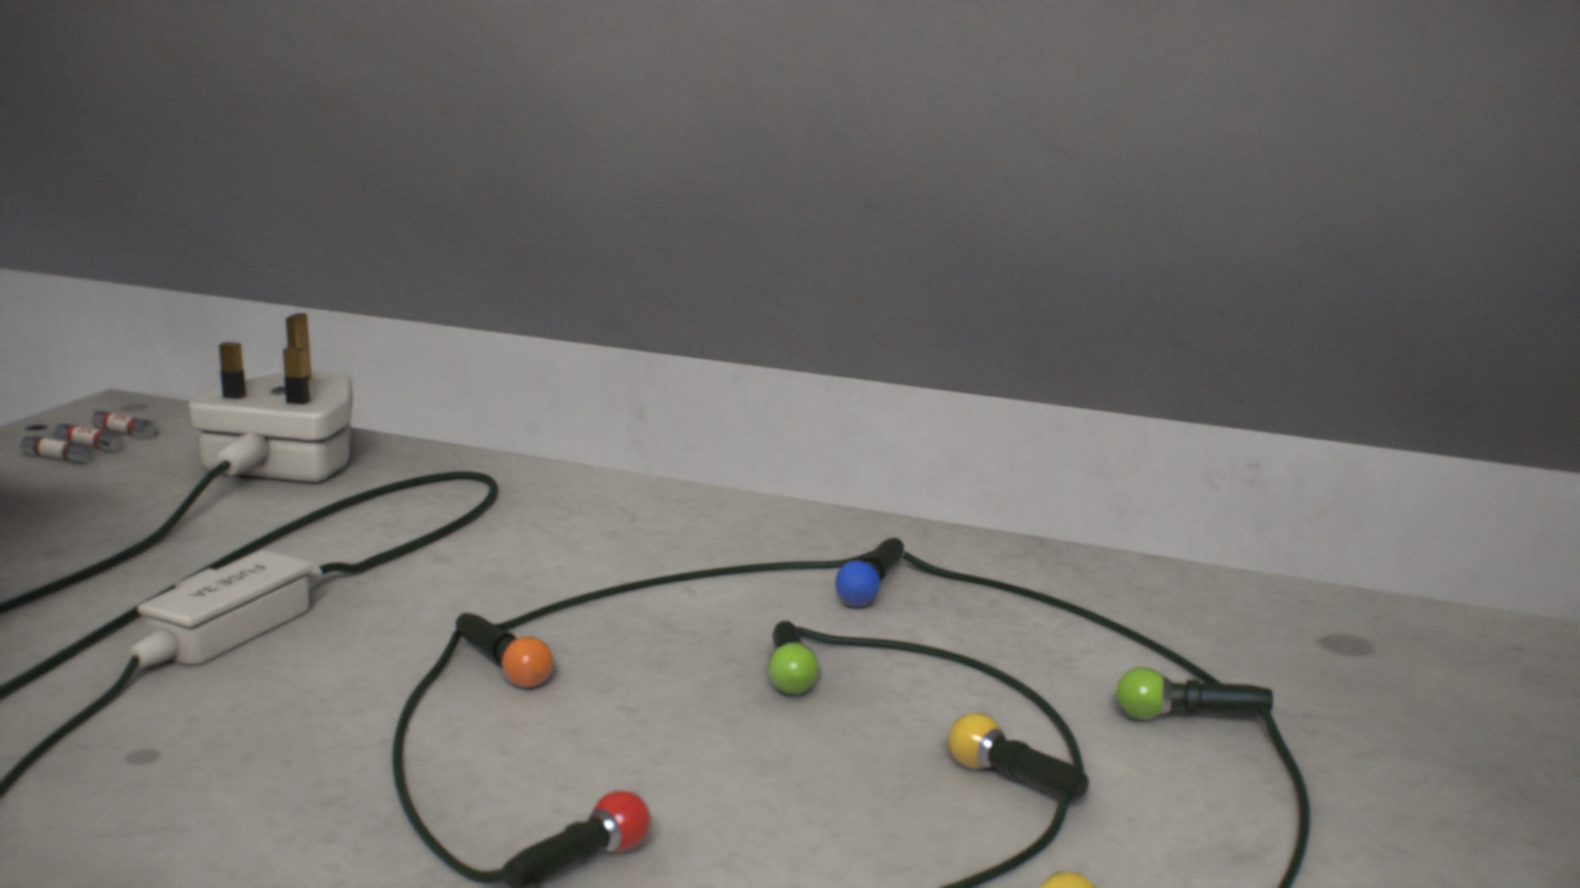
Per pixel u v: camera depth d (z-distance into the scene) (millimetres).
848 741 407
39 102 736
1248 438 713
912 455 775
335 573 498
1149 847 364
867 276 676
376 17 592
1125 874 354
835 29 524
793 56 545
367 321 874
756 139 600
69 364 964
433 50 603
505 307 811
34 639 454
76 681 431
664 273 726
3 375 987
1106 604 483
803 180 618
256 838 364
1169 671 443
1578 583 677
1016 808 379
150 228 841
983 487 766
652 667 443
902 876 353
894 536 529
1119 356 681
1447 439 670
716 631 463
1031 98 530
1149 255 600
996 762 387
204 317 916
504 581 494
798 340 753
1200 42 481
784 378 790
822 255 670
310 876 350
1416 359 617
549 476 577
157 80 685
